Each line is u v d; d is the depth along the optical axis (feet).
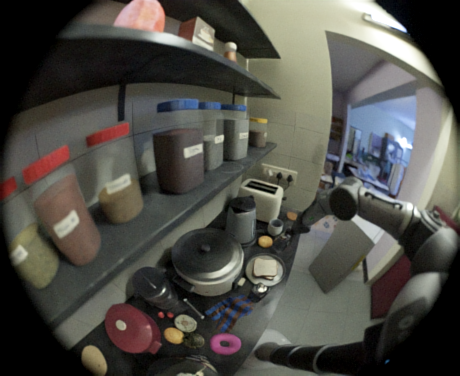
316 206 1.138
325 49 1.336
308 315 2.610
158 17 0.245
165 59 0.514
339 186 0.822
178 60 0.578
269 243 2.274
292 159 2.924
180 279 1.274
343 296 2.793
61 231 0.225
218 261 1.426
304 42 1.473
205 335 0.932
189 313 1.202
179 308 1.242
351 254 2.567
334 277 2.990
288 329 2.308
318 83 1.909
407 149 6.086
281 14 1.143
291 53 1.796
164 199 0.956
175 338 0.757
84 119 0.525
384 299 1.266
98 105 0.595
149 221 0.746
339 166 11.507
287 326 2.421
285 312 2.926
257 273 1.764
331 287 2.979
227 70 0.893
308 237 5.908
